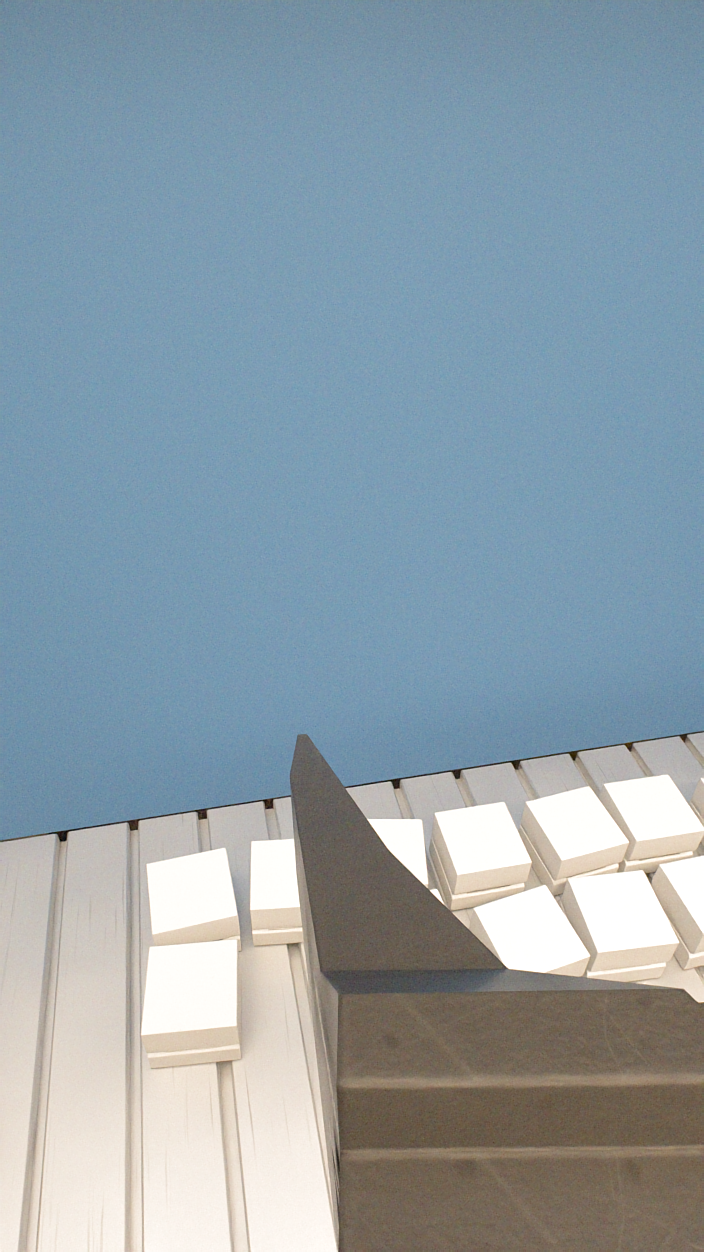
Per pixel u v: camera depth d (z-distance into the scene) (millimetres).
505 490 557
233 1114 514
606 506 585
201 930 558
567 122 421
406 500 544
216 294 436
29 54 356
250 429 488
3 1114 501
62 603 535
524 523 578
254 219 417
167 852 658
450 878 608
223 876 583
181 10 358
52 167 384
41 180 386
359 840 91
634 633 675
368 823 95
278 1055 532
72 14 351
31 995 561
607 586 635
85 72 364
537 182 436
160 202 403
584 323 493
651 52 409
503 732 719
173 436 480
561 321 489
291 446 501
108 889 630
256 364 464
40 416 456
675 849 635
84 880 636
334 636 605
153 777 657
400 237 438
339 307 454
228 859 654
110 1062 527
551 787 723
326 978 61
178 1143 490
